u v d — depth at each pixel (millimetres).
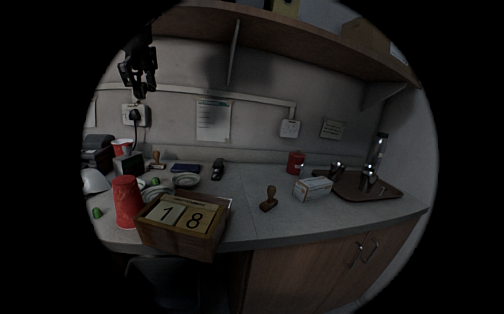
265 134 791
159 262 721
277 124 787
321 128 857
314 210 492
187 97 644
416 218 611
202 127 697
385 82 707
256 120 754
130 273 621
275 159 840
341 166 724
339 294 698
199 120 683
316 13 624
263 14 365
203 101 658
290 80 721
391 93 680
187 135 703
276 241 370
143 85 347
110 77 528
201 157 739
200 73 622
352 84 802
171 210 298
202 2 319
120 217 302
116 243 269
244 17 375
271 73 689
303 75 725
